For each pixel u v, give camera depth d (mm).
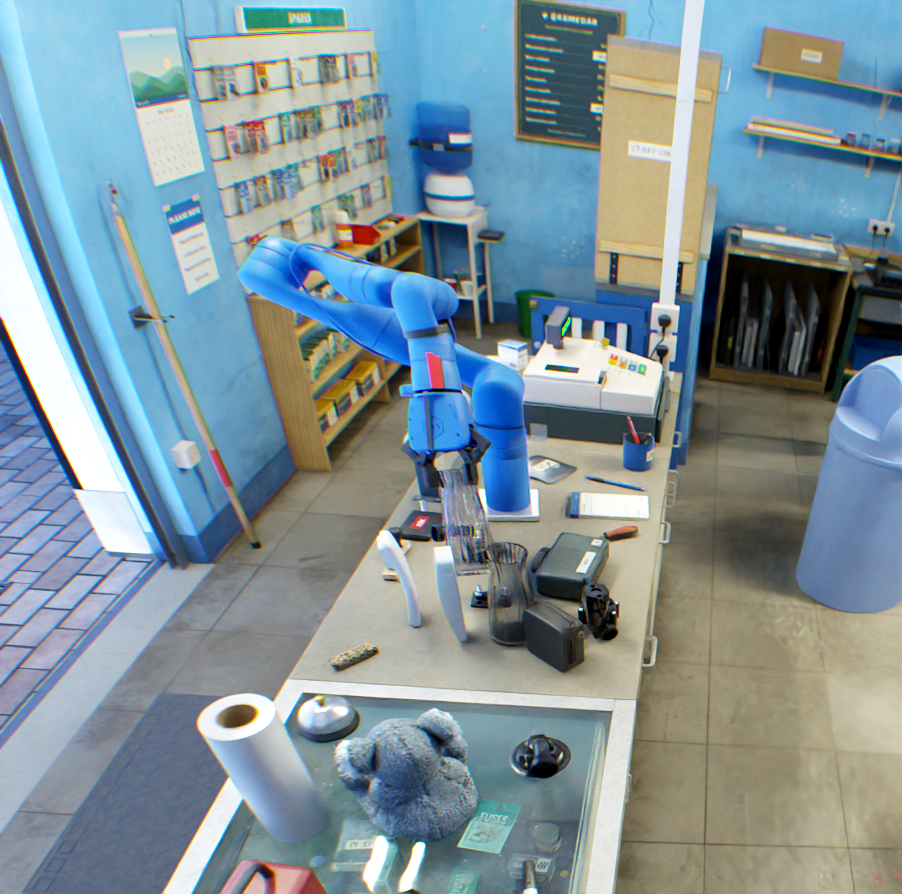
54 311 1911
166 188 2074
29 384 2054
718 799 2261
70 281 1855
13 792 1828
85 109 1681
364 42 3048
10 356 1982
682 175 1936
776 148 4218
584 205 4367
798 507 3646
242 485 2779
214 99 2180
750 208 4461
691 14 1660
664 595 2951
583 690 1298
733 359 4713
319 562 2740
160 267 2127
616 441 1975
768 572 3191
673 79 2565
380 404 3730
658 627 2801
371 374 3534
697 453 3887
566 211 4383
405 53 3527
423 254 4294
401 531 1451
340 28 2813
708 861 2094
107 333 1980
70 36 1552
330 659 1227
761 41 3760
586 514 1688
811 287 4715
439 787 1004
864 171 4347
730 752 2408
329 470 3190
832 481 2734
